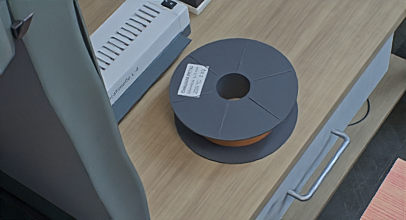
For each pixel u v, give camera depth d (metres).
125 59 1.228
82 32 0.619
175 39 1.302
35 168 0.985
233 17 1.359
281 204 1.229
